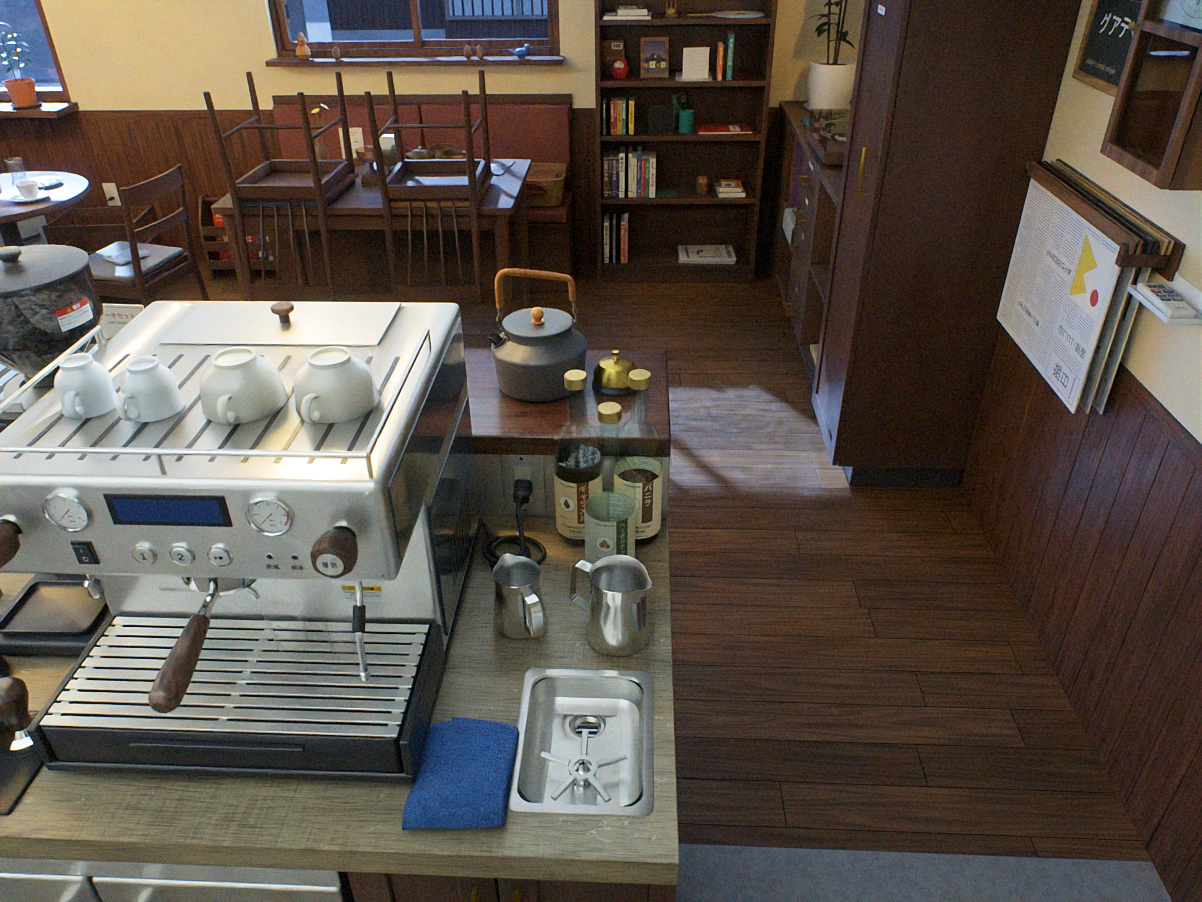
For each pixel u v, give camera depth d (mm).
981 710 2257
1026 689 2312
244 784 1059
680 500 3035
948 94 2402
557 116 4429
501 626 1250
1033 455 2506
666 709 1145
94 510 908
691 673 2376
